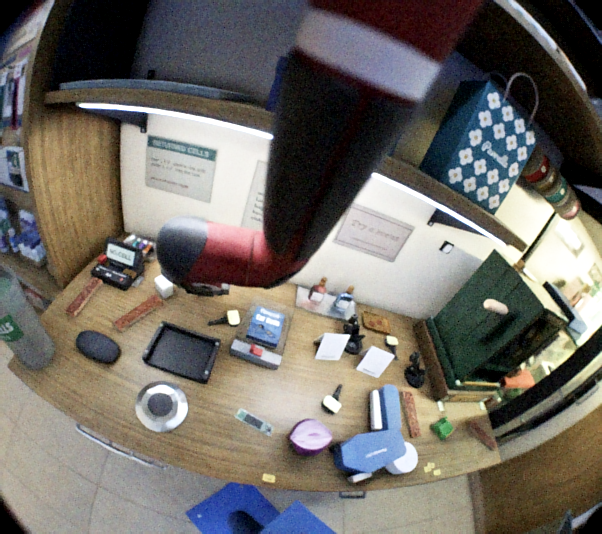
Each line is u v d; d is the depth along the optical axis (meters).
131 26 0.262
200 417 0.361
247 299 0.625
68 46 0.155
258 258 0.295
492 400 0.761
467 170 0.325
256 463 0.330
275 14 0.305
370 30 0.070
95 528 0.350
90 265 0.503
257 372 0.474
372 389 0.526
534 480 0.584
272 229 0.221
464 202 0.290
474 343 0.505
